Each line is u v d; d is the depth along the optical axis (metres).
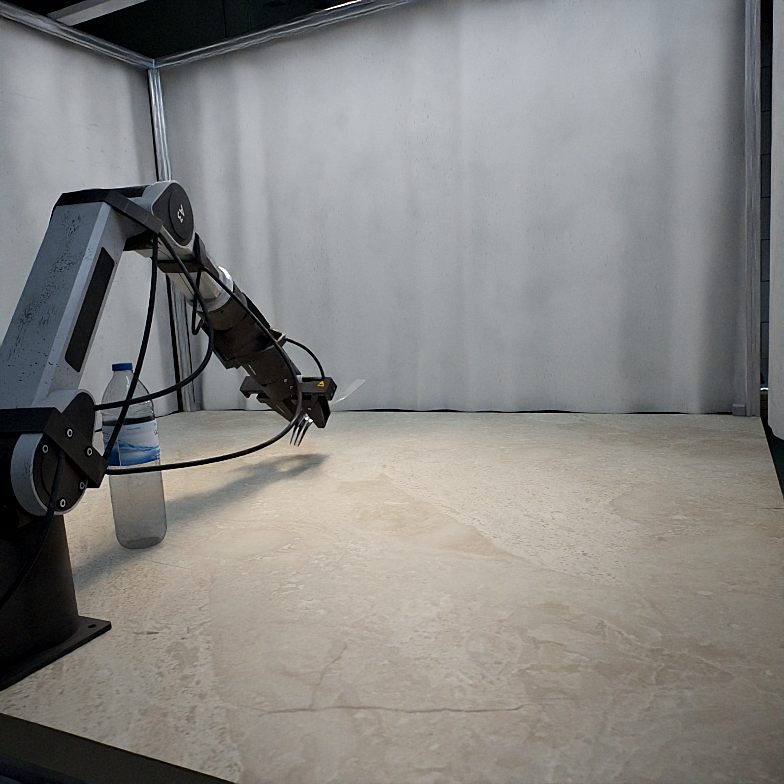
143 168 1.550
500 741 0.339
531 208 1.253
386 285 1.415
